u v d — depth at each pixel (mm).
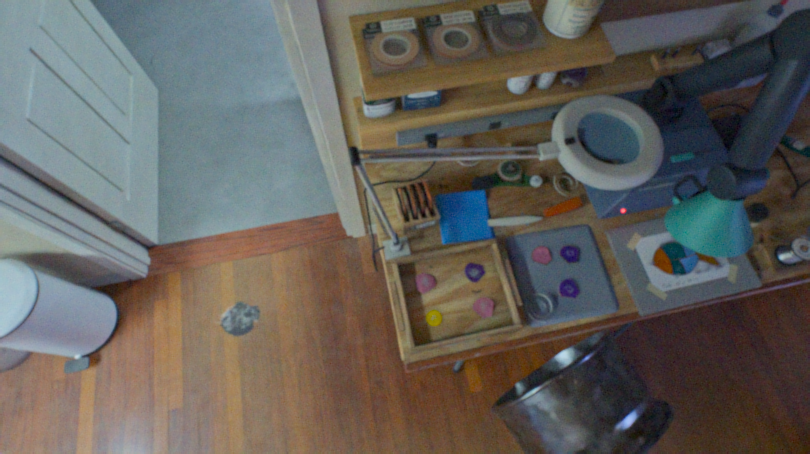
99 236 1614
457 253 1106
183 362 1790
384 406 1745
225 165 2145
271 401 1741
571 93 1163
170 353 1802
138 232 1828
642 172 762
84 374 1763
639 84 1193
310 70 1005
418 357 1012
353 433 1705
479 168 1209
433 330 1031
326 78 1039
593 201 1153
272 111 2274
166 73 2351
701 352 1856
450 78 848
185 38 2448
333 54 994
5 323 1365
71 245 1515
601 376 1336
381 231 1130
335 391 1761
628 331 1883
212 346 1816
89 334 1691
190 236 1999
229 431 1697
